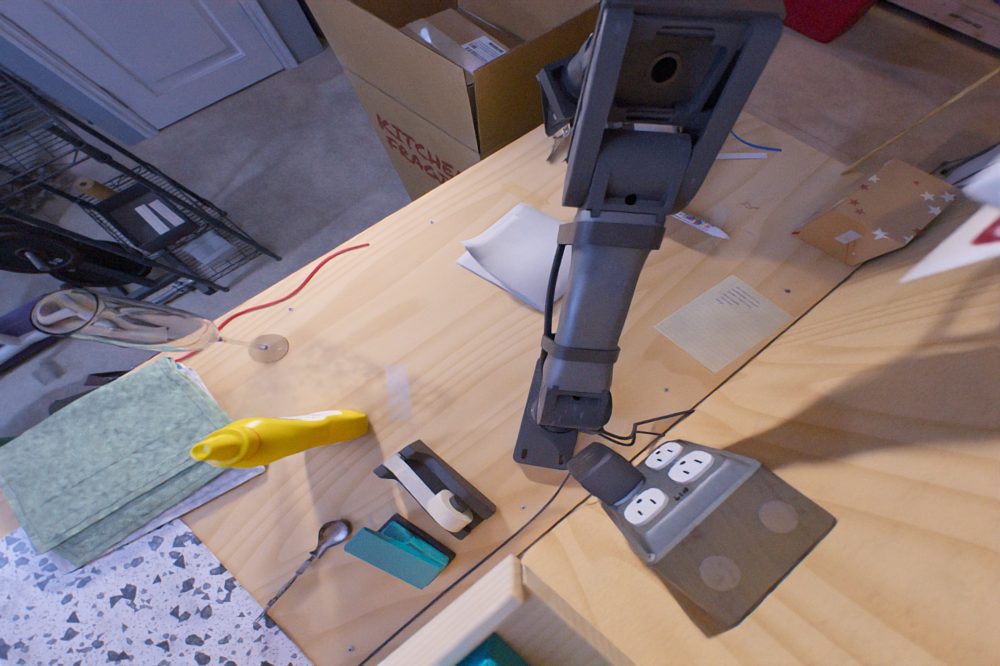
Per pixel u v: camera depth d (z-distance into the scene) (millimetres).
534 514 405
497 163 544
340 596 383
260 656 365
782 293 482
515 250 490
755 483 185
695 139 223
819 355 350
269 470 419
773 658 146
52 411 853
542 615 138
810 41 1839
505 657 126
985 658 109
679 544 176
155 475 397
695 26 158
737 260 496
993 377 196
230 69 1651
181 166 1627
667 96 201
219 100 1739
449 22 731
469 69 691
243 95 1747
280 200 1572
